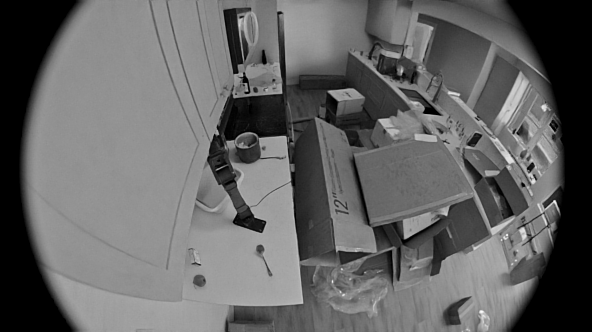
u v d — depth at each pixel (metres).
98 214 0.158
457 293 1.177
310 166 1.339
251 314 1.304
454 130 1.563
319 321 1.262
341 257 1.215
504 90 1.440
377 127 1.806
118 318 0.262
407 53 2.376
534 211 1.228
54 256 0.059
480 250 1.430
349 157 1.437
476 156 1.214
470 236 1.037
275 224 0.979
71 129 0.111
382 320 1.197
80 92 0.116
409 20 1.970
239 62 0.953
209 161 0.678
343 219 0.970
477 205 0.981
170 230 0.353
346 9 2.694
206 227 0.955
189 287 0.723
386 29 2.313
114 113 0.197
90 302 0.188
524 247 1.142
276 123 1.561
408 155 1.178
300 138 1.690
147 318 0.395
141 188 0.273
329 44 3.350
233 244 0.899
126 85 0.216
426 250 1.444
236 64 0.960
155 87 0.309
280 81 2.141
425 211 0.908
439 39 2.414
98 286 0.113
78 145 0.126
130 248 0.213
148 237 0.270
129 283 0.178
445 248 1.355
